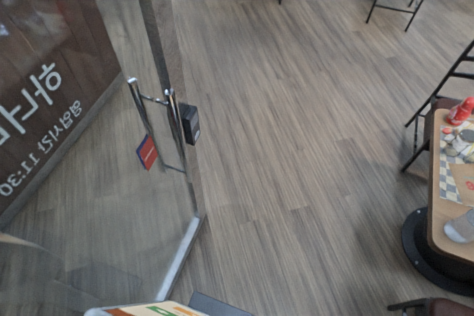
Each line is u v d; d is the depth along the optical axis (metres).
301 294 1.841
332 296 1.838
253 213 2.106
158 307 0.725
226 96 2.680
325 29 3.199
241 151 2.376
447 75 2.040
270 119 2.551
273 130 2.491
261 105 2.632
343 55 2.988
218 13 3.315
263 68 2.875
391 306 1.765
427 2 3.468
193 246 1.981
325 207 2.140
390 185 2.241
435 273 1.891
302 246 1.993
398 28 3.227
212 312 1.053
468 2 3.438
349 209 2.136
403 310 1.639
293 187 2.218
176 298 1.818
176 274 1.811
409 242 1.994
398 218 2.107
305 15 3.322
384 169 2.312
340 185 2.234
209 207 2.124
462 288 1.862
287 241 2.008
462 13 3.346
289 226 2.062
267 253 1.965
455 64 1.980
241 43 3.060
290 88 2.744
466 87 2.779
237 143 2.416
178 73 1.021
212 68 2.863
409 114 2.604
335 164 2.328
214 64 2.892
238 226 2.056
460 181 1.432
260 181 2.239
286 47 3.038
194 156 1.453
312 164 2.324
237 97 2.676
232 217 2.088
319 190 2.209
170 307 0.803
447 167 1.472
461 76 2.036
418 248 1.946
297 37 3.123
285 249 1.981
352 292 1.852
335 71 2.868
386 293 1.853
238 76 2.814
